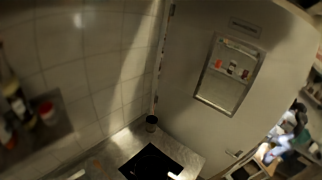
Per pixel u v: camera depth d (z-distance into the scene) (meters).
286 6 0.797
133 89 0.765
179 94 0.883
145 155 0.756
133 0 0.428
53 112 0.223
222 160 0.860
